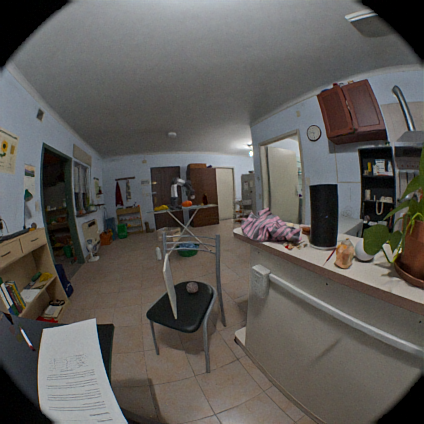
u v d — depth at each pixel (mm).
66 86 648
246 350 731
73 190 1991
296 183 3218
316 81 1115
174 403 359
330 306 275
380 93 513
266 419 223
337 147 1378
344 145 1276
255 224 574
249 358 698
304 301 364
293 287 401
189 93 1666
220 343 860
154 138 3234
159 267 2166
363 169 1100
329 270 276
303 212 2102
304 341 340
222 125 2930
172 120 2467
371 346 124
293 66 971
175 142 3778
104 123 1888
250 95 1759
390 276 158
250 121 2720
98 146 2770
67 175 1809
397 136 568
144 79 1166
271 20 394
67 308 922
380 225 134
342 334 220
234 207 6000
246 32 598
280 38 596
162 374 565
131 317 1081
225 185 5731
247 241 601
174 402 367
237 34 635
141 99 1575
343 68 665
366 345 139
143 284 1678
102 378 115
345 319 219
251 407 326
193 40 706
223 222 5337
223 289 1579
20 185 605
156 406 313
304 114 1675
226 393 446
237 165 5718
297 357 352
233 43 763
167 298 814
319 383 217
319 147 1632
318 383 220
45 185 2200
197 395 433
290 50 728
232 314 1173
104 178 3817
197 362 692
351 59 460
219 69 1189
